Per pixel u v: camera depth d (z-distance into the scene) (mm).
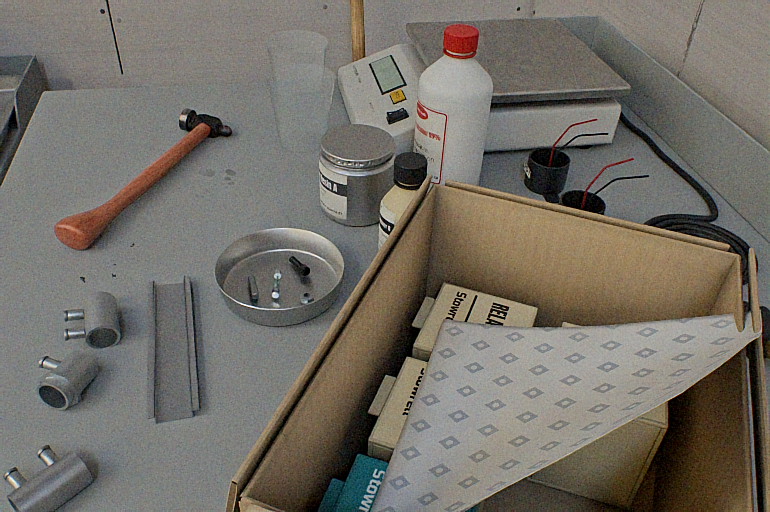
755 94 817
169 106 856
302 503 335
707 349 343
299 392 303
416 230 418
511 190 733
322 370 314
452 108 636
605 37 945
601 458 411
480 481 320
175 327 551
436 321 438
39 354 524
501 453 334
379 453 369
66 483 418
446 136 655
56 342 534
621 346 376
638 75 874
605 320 454
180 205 687
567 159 725
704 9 894
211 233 653
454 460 343
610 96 755
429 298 457
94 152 762
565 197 673
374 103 796
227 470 450
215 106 861
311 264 619
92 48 1302
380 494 338
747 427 297
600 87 747
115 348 532
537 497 438
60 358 521
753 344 337
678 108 798
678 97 796
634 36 1060
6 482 437
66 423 475
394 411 380
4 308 562
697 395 396
